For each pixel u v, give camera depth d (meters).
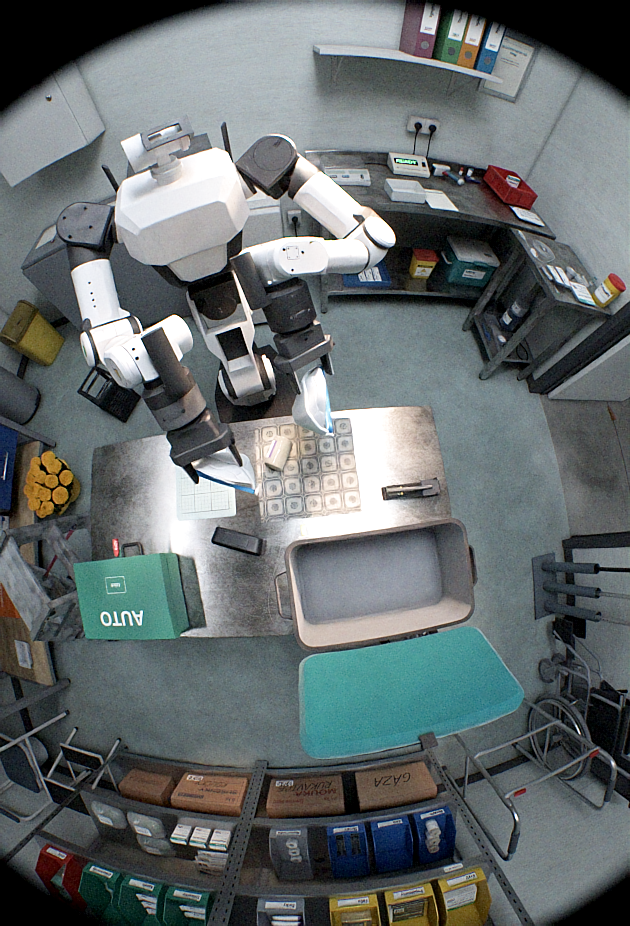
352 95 0.705
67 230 0.327
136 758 1.196
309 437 0.835
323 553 0.775
